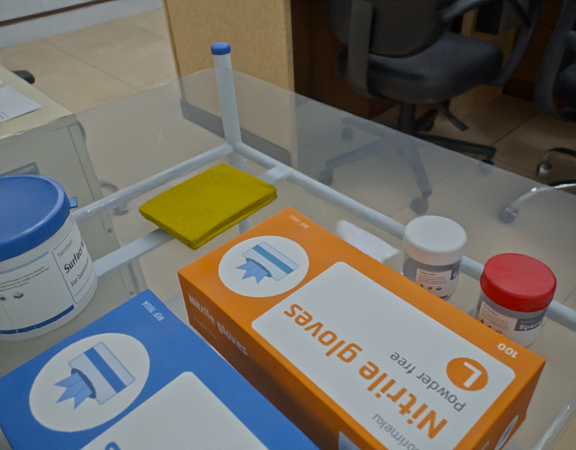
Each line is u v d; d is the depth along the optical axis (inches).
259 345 13.10
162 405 11.82
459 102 89.77
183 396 11.97
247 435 11.11
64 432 11.45
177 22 87.40
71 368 12.82
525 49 65.91
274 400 14.00
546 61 58.14
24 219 15.57
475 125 91.16
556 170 78.18
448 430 10.95
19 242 14.84
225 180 22.68
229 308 14.09
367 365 12.35
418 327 13.19
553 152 73.68
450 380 11.91
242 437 11.08
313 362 12.50
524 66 95.23
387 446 10.74
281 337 13.17
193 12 82.52
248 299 14.32
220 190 22.04
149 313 14.13
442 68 64.30
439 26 57.65
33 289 15.87
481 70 65.86
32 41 144.64
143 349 13.15
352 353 12.65
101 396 12.12
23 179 17.45
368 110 93.73
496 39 89.80
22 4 139.51
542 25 89.86
